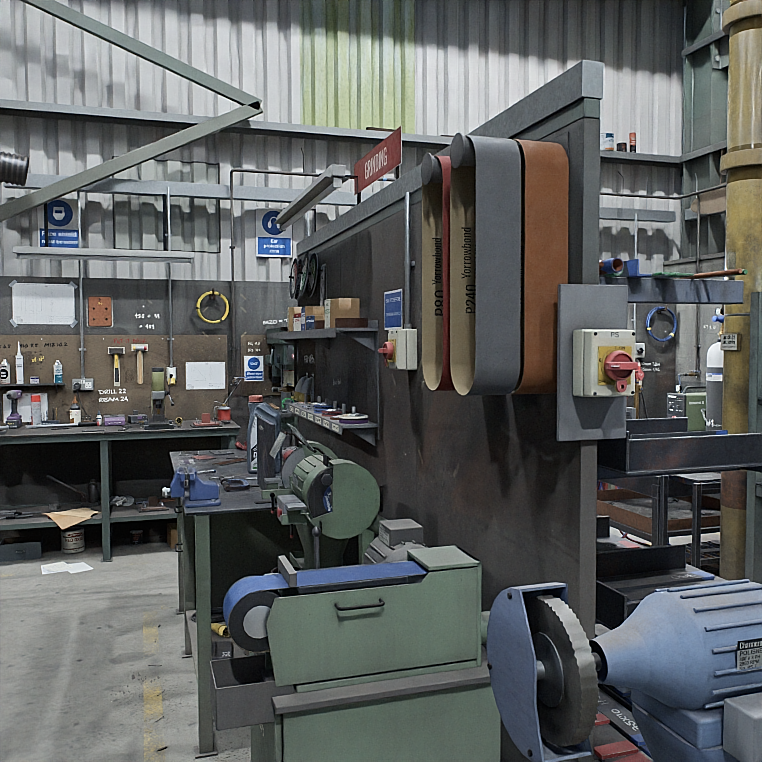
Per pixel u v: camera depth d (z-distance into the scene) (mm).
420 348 2486
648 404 7290
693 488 3780
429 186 1815
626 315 1587
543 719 1082
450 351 1664
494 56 6859
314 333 3209
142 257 5741
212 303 6006
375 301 2950
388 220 2780
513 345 1563
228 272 6232
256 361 6120
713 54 6839
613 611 1700
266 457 3009
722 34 6698
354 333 2922
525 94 7002
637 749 1802
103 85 5916
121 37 5598
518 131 1809
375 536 3012
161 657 3649
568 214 1615
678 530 4168
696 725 1070
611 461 1697
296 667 1617
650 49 7396
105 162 5608
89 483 5664
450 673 1719
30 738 2904
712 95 6872
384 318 2845
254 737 1920
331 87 6462
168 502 5769
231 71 6202
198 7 6065
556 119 1654
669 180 7526
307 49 6384
